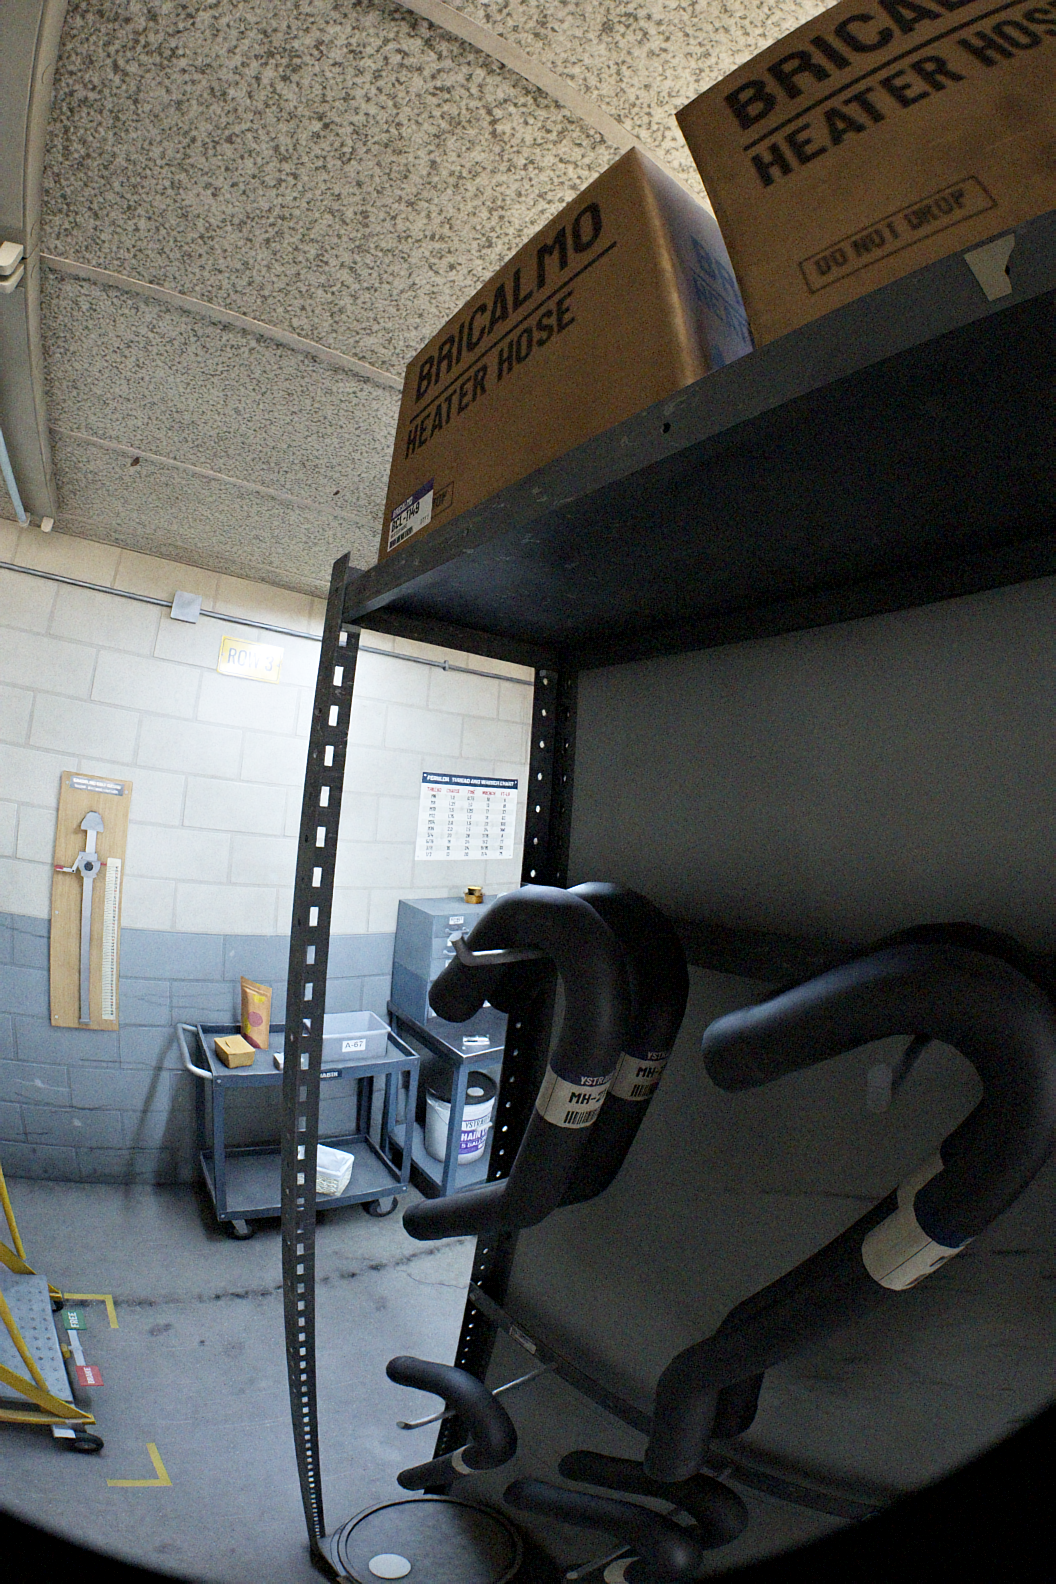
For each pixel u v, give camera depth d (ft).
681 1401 0.353
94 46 1.158
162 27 1.156
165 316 2.753
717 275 1.006
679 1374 0.412
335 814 1.655
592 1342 0.980
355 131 1.716
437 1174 5.433
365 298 2.662
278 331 2.900
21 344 2.614
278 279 2.529
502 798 8.874
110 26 1.093
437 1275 3.868
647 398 0.860
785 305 0.643
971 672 0.979
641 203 0.946
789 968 1.077
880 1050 0.883
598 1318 1.036
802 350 0.561
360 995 6.968
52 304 2.546
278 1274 3.558
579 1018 1.015
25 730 5.430
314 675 7.578
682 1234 1.030
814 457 0.812
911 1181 0.480
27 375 2.907
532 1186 0.940
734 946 1.223
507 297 1.362
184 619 6.607
